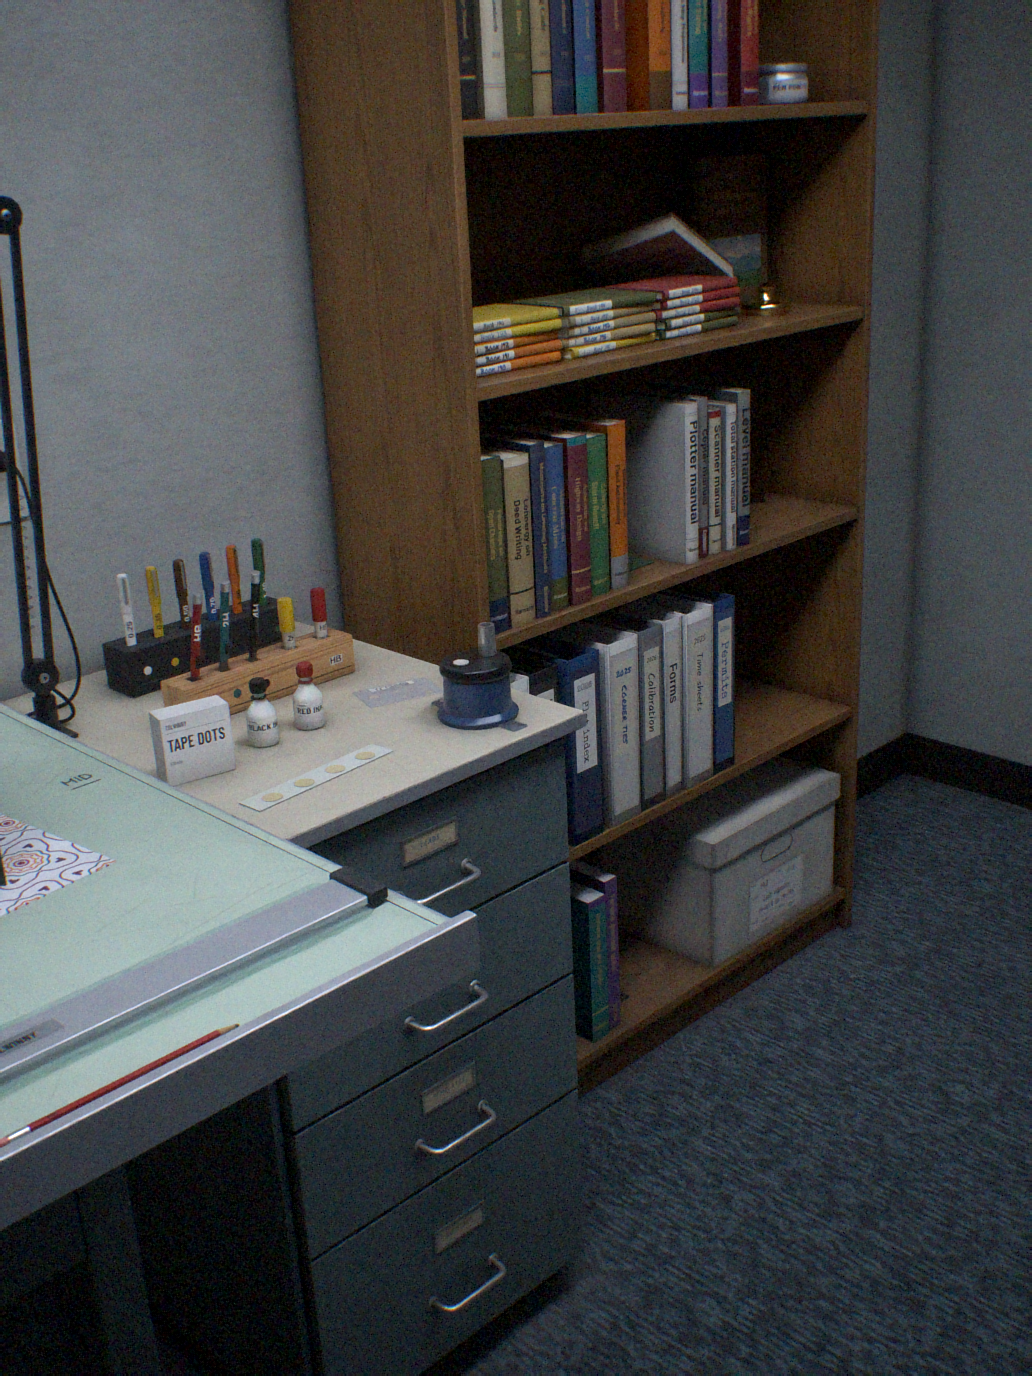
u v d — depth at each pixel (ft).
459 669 5.642
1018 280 10.006
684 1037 8.571
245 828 4.225
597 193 7.950
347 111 6.355
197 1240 6.014
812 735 8.821
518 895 5.833
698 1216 7.177
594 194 7.937
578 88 6.501
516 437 6.908
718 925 8.617
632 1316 6.596
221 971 3.473
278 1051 3.250
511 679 7.077
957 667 11.182
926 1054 8.302
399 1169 5.695
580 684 7.276
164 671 6.231
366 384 6.771
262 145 6.544
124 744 5.703
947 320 10.453
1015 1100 7.881
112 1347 4.477
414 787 5.252
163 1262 6.335
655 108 6.826
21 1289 4.179
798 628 9.183
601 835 7.630
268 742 5.601
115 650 6.148
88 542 6.376
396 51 6.051
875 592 10.898
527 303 7.035
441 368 6.390
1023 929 9.488
